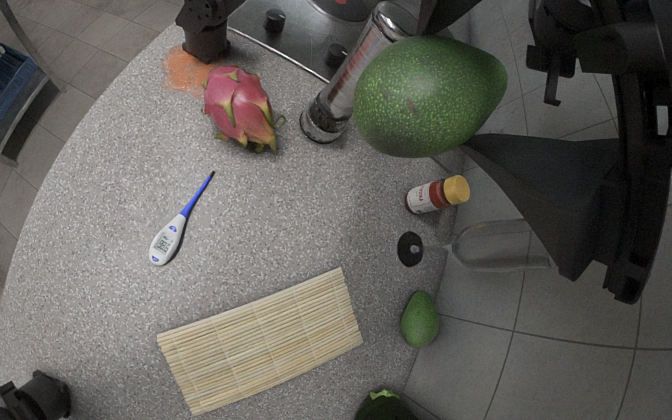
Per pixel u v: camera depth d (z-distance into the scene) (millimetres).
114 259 204
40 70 581
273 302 259
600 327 131
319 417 262
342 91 225
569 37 114
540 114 305
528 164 65
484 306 279
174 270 231
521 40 395
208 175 262
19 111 530
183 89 262
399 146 91
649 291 94
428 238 380
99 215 203
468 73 71
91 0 839
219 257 254
